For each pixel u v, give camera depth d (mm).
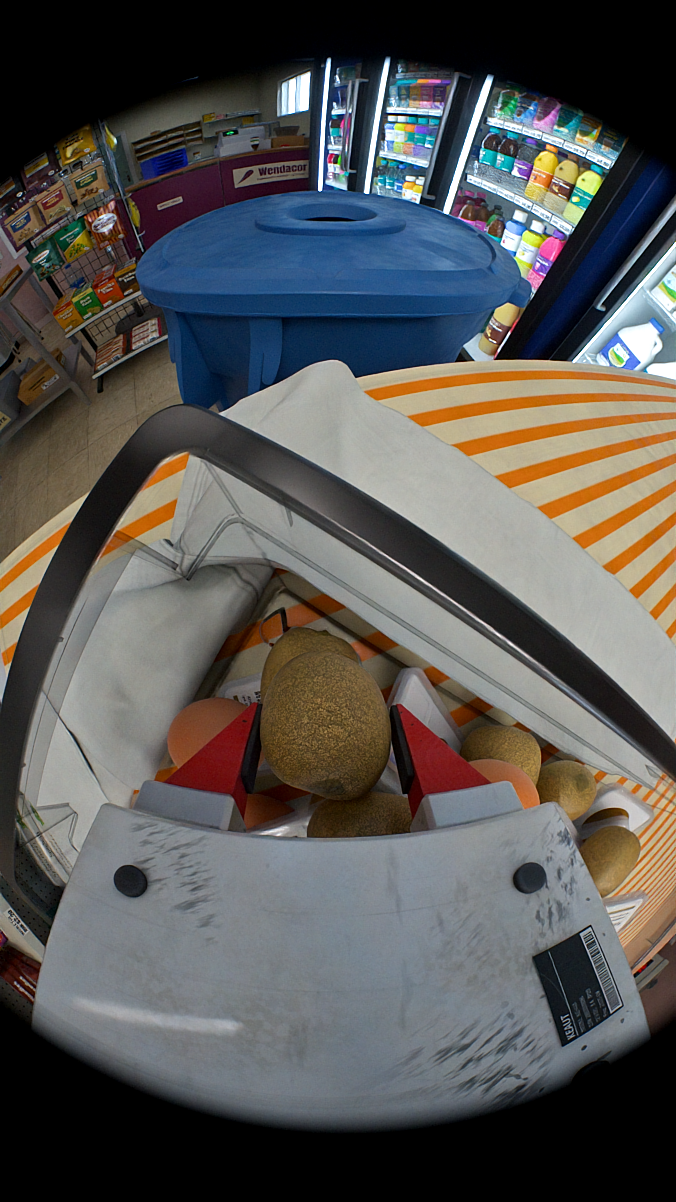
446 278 242
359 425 192
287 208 251
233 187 800
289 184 921
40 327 1147
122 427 1075
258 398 190
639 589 201
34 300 839
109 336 1149
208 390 443
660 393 258
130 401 1094
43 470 1022
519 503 197
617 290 280
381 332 307
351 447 189
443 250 263
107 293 628
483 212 423
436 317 293
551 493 203
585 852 94
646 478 220
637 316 359
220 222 257
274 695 90
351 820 84
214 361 376
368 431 193
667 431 242
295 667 96
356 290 228
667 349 454
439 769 77
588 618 190
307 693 86
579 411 221
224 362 371
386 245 253
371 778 84
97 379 1102
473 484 195
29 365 864
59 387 857
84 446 1052
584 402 224
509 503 196
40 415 1056
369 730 86
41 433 1043
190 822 54
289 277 225
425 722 140
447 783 71
